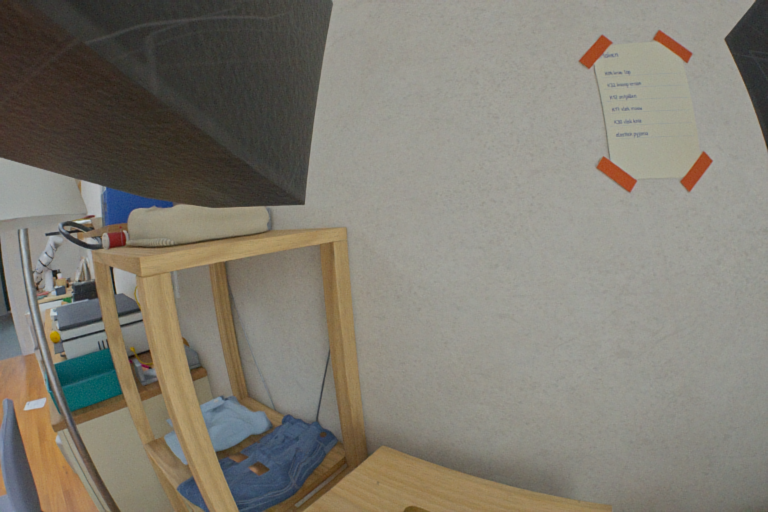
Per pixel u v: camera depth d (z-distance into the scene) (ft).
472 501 1.009
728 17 0.558
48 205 0.556
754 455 0.632
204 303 2.657
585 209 1.029
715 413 0.771
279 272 1.966
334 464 1.669
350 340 1.633
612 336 1.018
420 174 1.368
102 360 2.545
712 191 0.753
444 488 1.099
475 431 1.381
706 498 0.747
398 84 1.357
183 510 1.778
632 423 0.979
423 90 1.298
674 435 0.872
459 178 1.277
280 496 1.335
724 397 0.751
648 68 0.802
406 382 1.557
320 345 1.856
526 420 1.238
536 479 1.228
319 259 1.758
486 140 1.192
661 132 0.826
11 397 4.808
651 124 0.841
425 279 1.425
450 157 1.284
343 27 1.468
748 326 0.698
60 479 3.099
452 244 1.334
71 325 2.413
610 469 1.030
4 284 12.143
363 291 1.622
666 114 0.802
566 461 1.145
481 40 1.124
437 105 1.277
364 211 1.552
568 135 1.021
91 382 1.964
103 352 2.570
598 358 1.053
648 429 0.939
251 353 2.315
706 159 0.745
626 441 0.993
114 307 1.589
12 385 5.363
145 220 1.199
